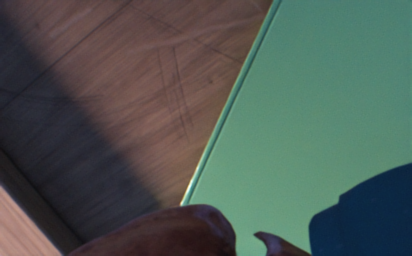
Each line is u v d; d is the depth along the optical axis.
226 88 0.400
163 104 0.414
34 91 0.429
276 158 0.402
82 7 0.394
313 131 0.388
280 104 0.385
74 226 0.476
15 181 0.456
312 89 0.376
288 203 0.414
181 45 0.393
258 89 0.383
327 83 0.373
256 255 0.438
